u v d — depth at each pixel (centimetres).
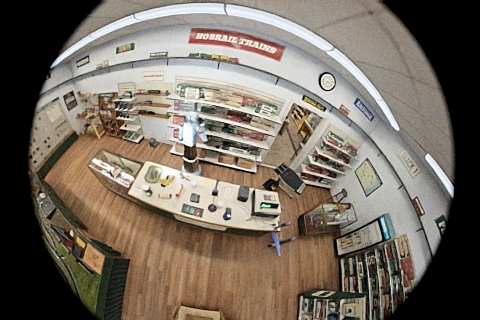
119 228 139.8
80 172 144.2
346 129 246.5
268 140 304.7
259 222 162.3
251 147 309.6
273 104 234.7
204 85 211.4
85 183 141.4
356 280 115.9
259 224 160.2
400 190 115.5
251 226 155.6
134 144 286.1
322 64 152.2
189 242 186.1
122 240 128.4
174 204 144.2
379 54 26.1
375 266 97.6
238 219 158.3
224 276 157.8
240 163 319.4
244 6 51.2
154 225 181.2
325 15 28.2
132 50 119.3
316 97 207.8
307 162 346.3
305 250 221.9
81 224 78.1
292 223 268.3
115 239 120.8
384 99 82.0
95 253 50.8
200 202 159.5
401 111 57.6
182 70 183.5
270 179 332.0
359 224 213.5
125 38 89.1
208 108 239.6
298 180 268.4
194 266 156.9
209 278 148.2
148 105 219.4
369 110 186.7
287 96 218.8
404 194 101.9
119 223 146.1
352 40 36.5
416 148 68.6
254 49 155.3
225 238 212.4
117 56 114.1
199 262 165.3
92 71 99.7
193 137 198.5
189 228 204.9
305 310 97.5
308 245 232.0
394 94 48.8
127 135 279.9
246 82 206.5
